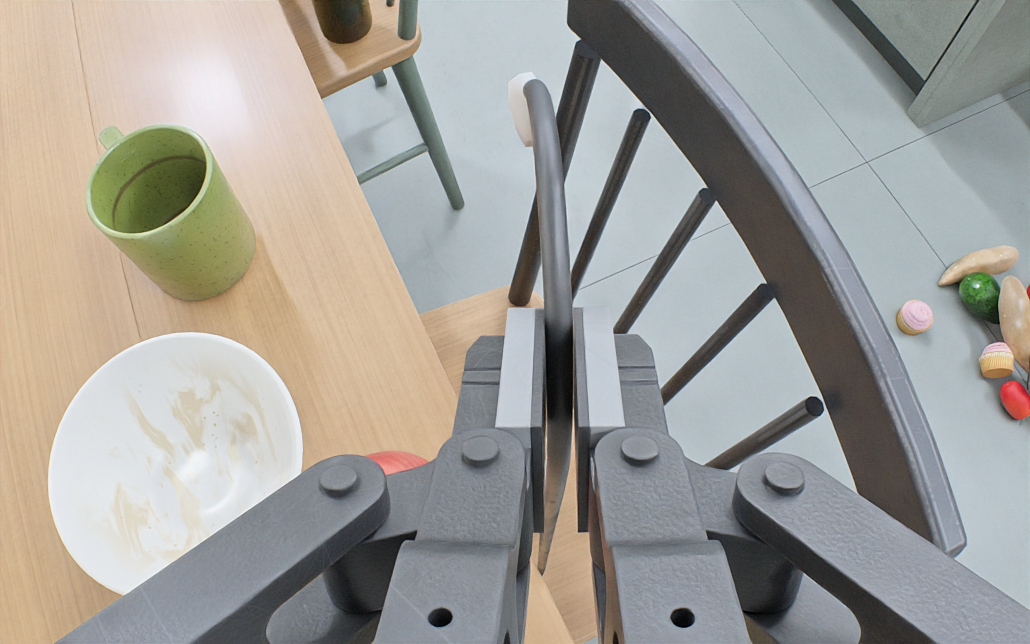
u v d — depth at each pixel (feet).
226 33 1.950
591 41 1.673
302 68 1.889
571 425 0.469
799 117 4.872
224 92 1.860
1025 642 0.222
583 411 0.357
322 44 3.198
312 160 1.764
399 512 0.320
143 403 1.386
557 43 5.142
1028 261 4.411
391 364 1.547
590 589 2.256
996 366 3.936
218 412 1.435
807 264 1.266
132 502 1.344
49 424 1.488
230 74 1.886
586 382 0.377
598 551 0.340
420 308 4.293
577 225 4.518
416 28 3.188
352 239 1.672
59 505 1.216
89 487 1.288
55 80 1.899
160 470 1.407
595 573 0.344
